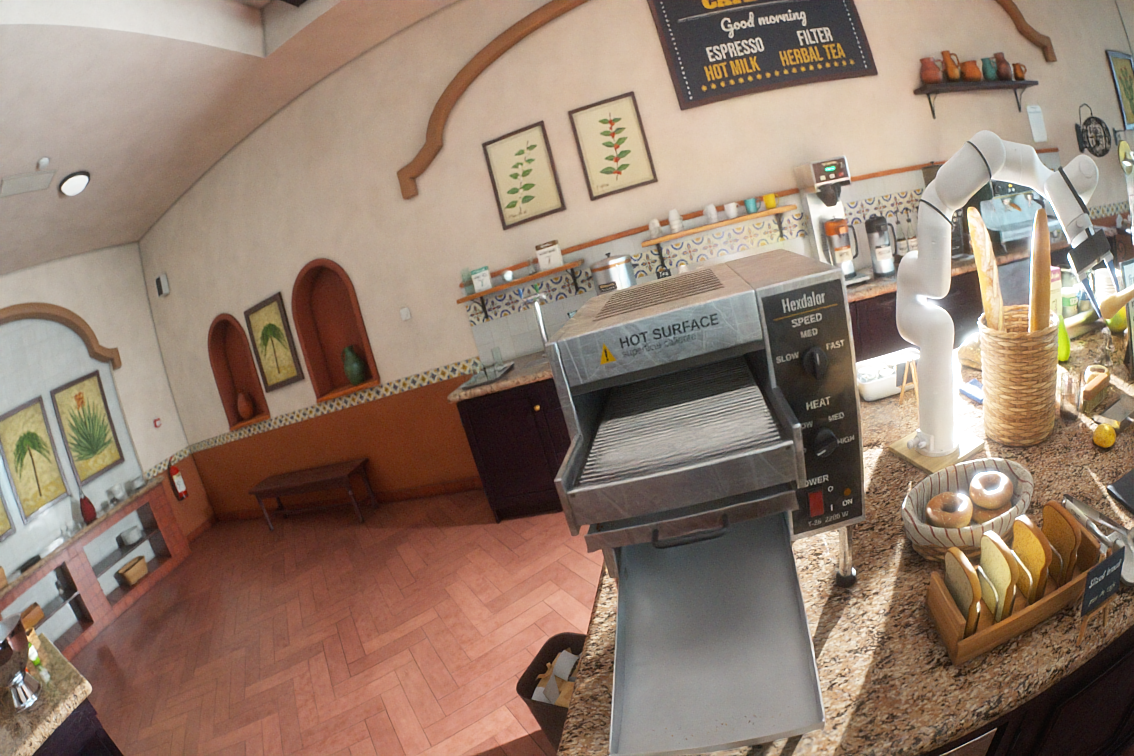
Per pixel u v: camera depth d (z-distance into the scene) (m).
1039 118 2.571
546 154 3.450
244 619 2.828
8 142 1.167
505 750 1.606
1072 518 0.456
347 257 3.905
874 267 2.861
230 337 4.631
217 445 4.790
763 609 0.690
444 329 3.908
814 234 3.082
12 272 2.354
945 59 2.584
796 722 0.517
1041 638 0.429
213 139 3.422
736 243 3.377
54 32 0.927
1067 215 0.623
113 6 1.277
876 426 1.228
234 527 4.789
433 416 4.115
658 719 0.604
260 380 4.405
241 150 3.837
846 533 0.737
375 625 2.596
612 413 0.860
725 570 0.767
